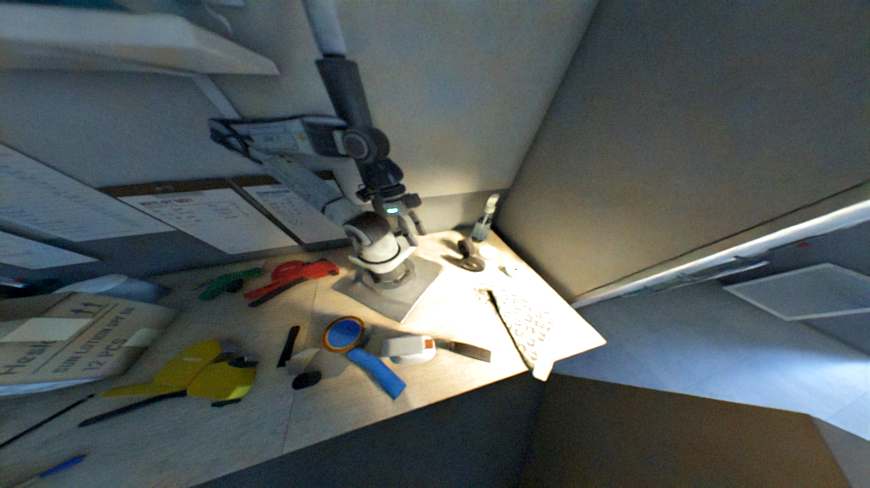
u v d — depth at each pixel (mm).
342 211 324
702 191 264
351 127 194
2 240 388
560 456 653
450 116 410
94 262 503
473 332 449
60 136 292
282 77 297
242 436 311
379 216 343
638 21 277
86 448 300
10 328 289
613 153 350
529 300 520
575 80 376
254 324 465
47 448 300
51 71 242
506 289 550
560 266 545
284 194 457
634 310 1316
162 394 336
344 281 562
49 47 135
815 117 186
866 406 903
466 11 286
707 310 1315
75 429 317
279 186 434
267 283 569
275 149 265
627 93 309
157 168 359
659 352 1097
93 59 154
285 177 304
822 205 195
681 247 300
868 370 1023
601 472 520
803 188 200
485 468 752
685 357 1076
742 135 225
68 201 366
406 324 465
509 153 534
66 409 333
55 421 325
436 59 324
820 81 180
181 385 338
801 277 1189
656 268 338
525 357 398
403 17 276
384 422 860
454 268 619
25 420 326
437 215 696
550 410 834
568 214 473
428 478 733
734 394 941
